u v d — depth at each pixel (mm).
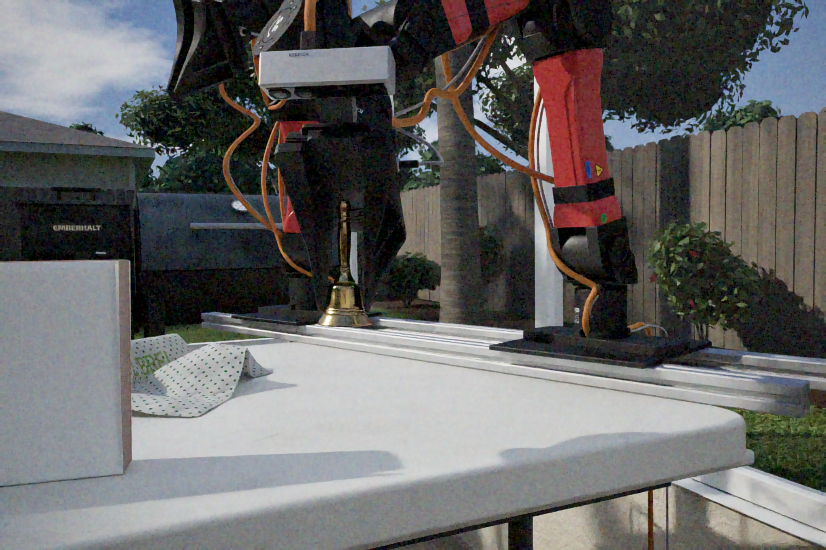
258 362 910
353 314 478
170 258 1988
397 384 754
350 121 471
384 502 440
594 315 778
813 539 987
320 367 866
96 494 432
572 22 696
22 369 446
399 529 446
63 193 9691
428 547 1948
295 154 456
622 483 530
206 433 567
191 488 439
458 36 588
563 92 728
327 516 424
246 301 2140
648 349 719
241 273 2087
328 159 475
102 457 462
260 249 2104
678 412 617
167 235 1996
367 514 436
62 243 1920
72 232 1930
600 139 754
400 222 517
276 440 543
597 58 729
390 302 10095
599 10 708
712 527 1155
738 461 588
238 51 849
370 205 471
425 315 8177
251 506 408
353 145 462
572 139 737
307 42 450
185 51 826
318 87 440
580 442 527
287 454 507
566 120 734
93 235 1953
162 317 1995
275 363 900
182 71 811
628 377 702
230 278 2076
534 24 730
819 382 697
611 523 1390
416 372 823
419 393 707
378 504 439
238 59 847
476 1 610
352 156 471
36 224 1891
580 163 738
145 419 617
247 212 2141
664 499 1253
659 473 547
